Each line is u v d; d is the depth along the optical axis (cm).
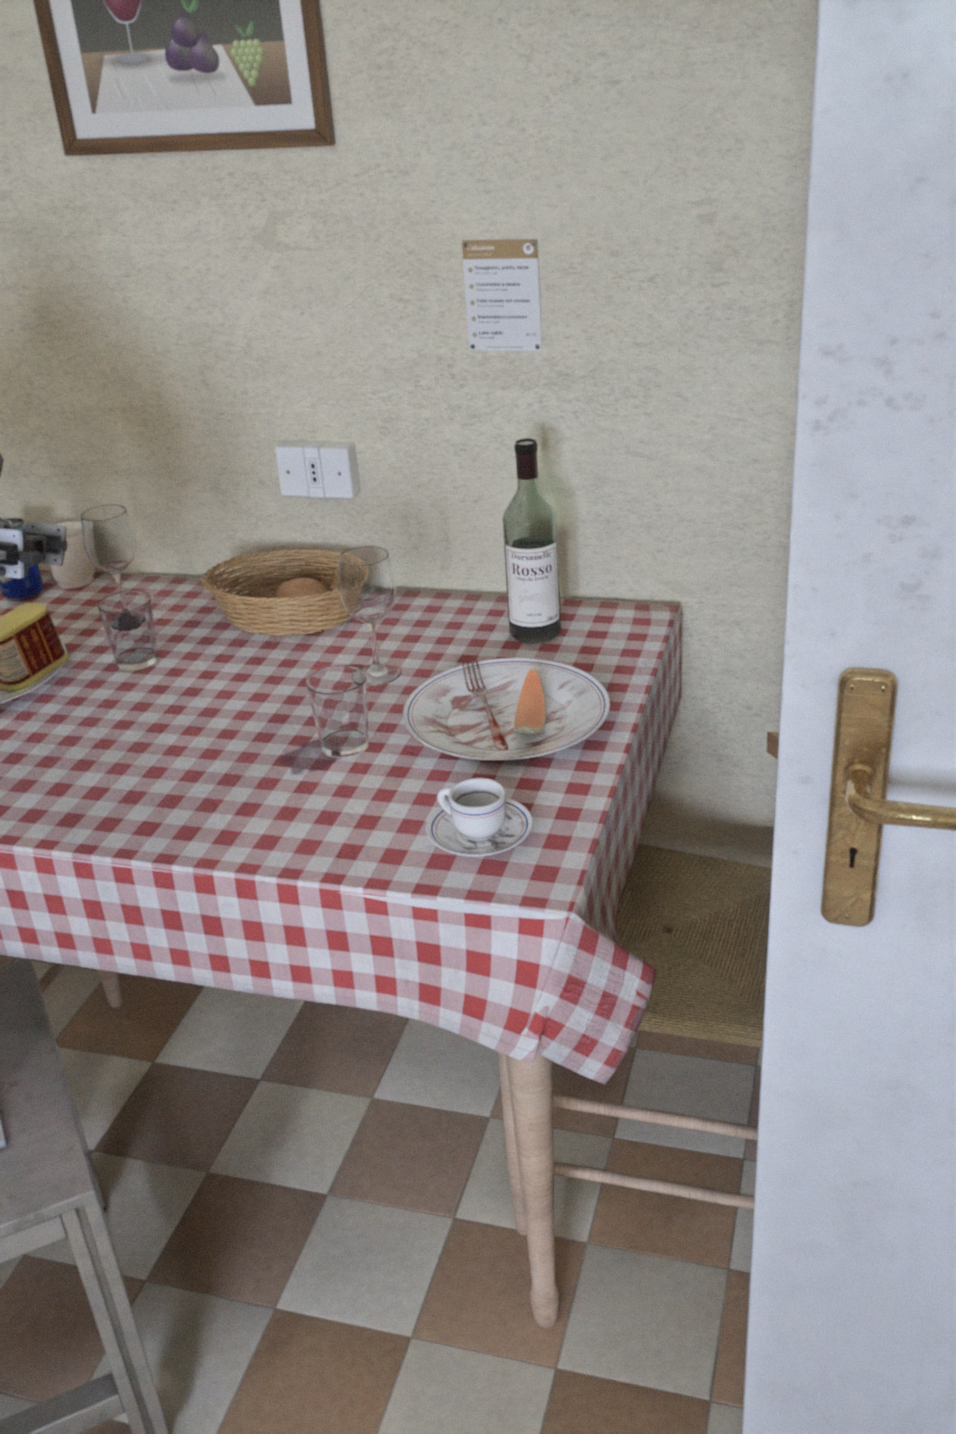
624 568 196.1
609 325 179.0
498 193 174.3
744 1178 197.6
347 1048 226.9
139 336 198.6
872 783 100.3
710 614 196.1
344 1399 171.1
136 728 172.5
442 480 197.0
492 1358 174.7
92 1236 146.8
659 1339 175.6
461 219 177.3
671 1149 203.2
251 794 156.6
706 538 190.3
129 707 177.6
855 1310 131.8
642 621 190.3
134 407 204.9
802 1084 119.0
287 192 181.8
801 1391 140.2
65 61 180.2
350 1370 174.6
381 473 199.1
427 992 142.6
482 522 198.6
